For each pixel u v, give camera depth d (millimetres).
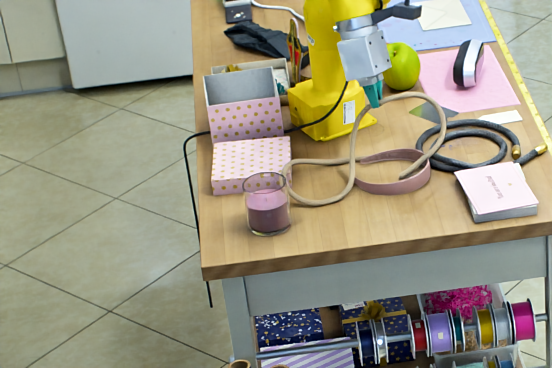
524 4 5642
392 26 3347
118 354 3892
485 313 2750
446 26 3319
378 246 2582
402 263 2656
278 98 2867
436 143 2765
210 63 3255
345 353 3179
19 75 5238
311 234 2619
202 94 3127
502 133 2888
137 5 5048
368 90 2713
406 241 2584
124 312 4057
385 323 3367
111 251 4331
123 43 5116
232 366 2630
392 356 3331
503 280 2708
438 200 2689
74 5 5016
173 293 4120
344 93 2909
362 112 2744
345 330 3355
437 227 2610
